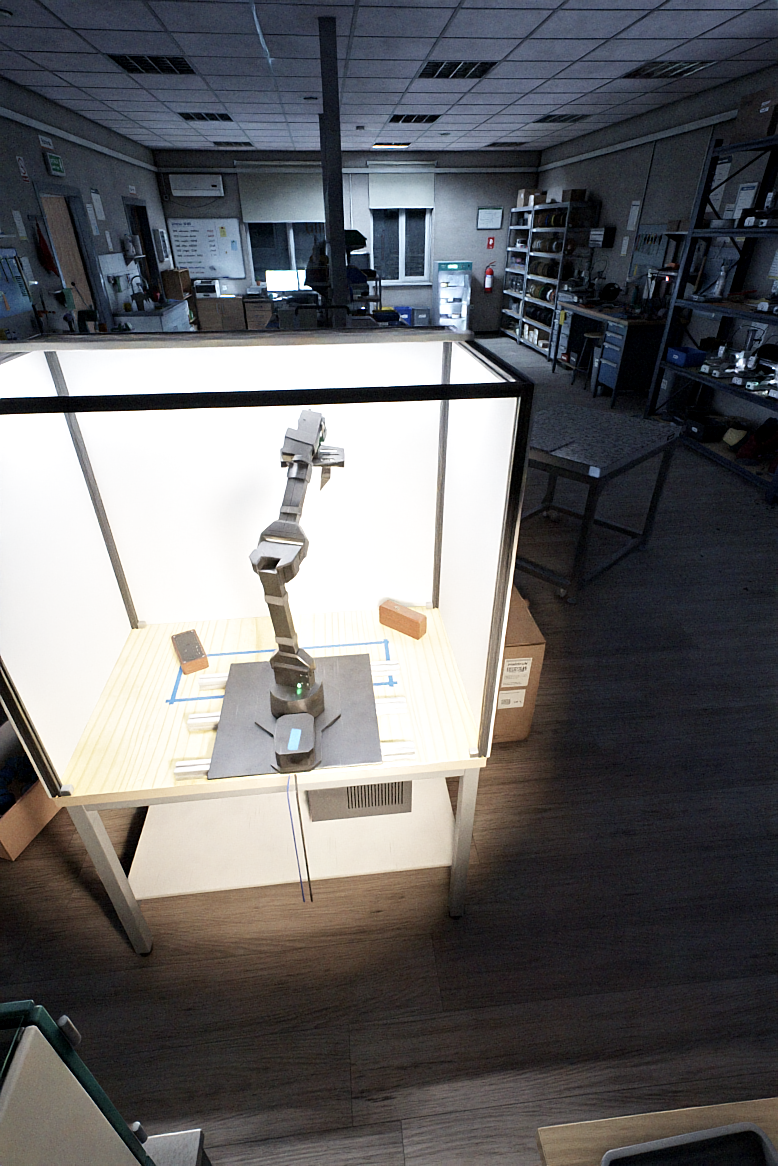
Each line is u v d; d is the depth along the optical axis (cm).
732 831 191.4
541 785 207.3
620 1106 132.7
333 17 347.3
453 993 151.7
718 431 489.6
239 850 162.1
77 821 127.3
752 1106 75.8
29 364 123.1
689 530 380.1
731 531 378.2
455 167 954.5
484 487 116.3
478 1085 135.8
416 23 358.9
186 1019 147.6
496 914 168.8
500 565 101.5
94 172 663.5
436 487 159.5
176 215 950.9
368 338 115.1
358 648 163.0
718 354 481.1
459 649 151.7
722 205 538.2
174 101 569.1
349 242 532.9
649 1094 134.5
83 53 416.1
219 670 155.4
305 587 172.7
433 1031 144.7
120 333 129.5
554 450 283.5
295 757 119.9
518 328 1074.3
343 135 777.3
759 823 193.9
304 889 175.6
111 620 157.3
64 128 592.7
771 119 409.5
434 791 178.2
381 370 141.1
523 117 668.5
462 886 158.3
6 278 453.3
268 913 169.6
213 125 698.3
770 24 376.9
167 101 569.2
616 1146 72.5
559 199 895.0
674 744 223.4
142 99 560.7
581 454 279.0
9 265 459.2
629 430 310.9
